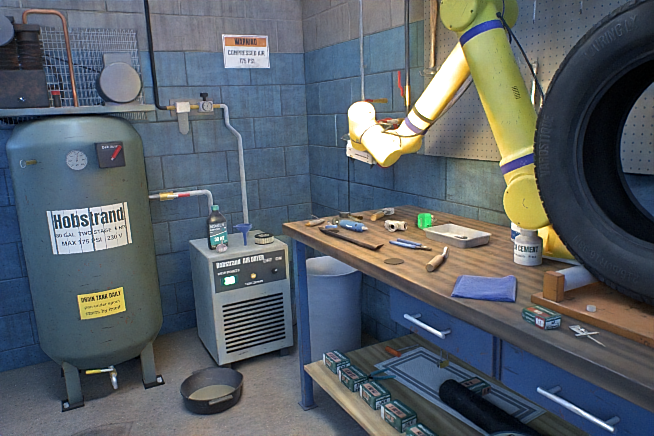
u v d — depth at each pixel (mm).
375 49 2640
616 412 960
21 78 2237
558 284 1168
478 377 2082
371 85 2717
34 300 2420
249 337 2735
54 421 2355
